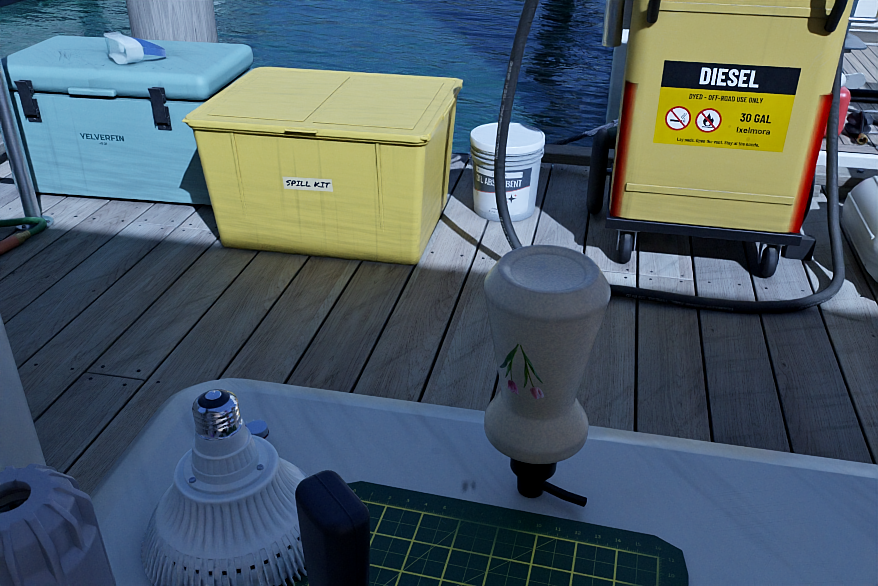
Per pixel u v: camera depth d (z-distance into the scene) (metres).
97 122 2.401
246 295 2.046
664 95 1.963
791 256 2.229
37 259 2.205
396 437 0.620
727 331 1.919
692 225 2.111
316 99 2.205
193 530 0.490
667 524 0.546
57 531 0.337
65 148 2.460
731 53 1.887
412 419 0.638
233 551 0.485
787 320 1.961
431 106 2.167
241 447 0.492
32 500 0.339
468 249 2.271
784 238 2.073
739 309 1.977
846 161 2.936
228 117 2.079
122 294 2.046
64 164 2.488
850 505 0.562
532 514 0.551
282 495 0.508
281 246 2.227
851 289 2.092
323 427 0.629
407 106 2.158
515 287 0.466
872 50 4.211
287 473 0.527
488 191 2.384
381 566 0.513
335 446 0.611
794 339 1.891
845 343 1.878
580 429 0.524
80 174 2.496
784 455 0.609
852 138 3.066
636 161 2.055
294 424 0.632
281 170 2.097
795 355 1.835
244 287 2.081
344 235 2.169
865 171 2.573
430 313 1.980
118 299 2.025
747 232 2.086
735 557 0.523
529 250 0.504
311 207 2.141
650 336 1.898
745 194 2.036
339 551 0.365
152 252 2.242
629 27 2.010
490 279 0.484
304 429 0.627
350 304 2.012
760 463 0.597
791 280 2.130
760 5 1.826
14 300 2.020
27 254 2.228
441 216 2.456
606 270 2.171
